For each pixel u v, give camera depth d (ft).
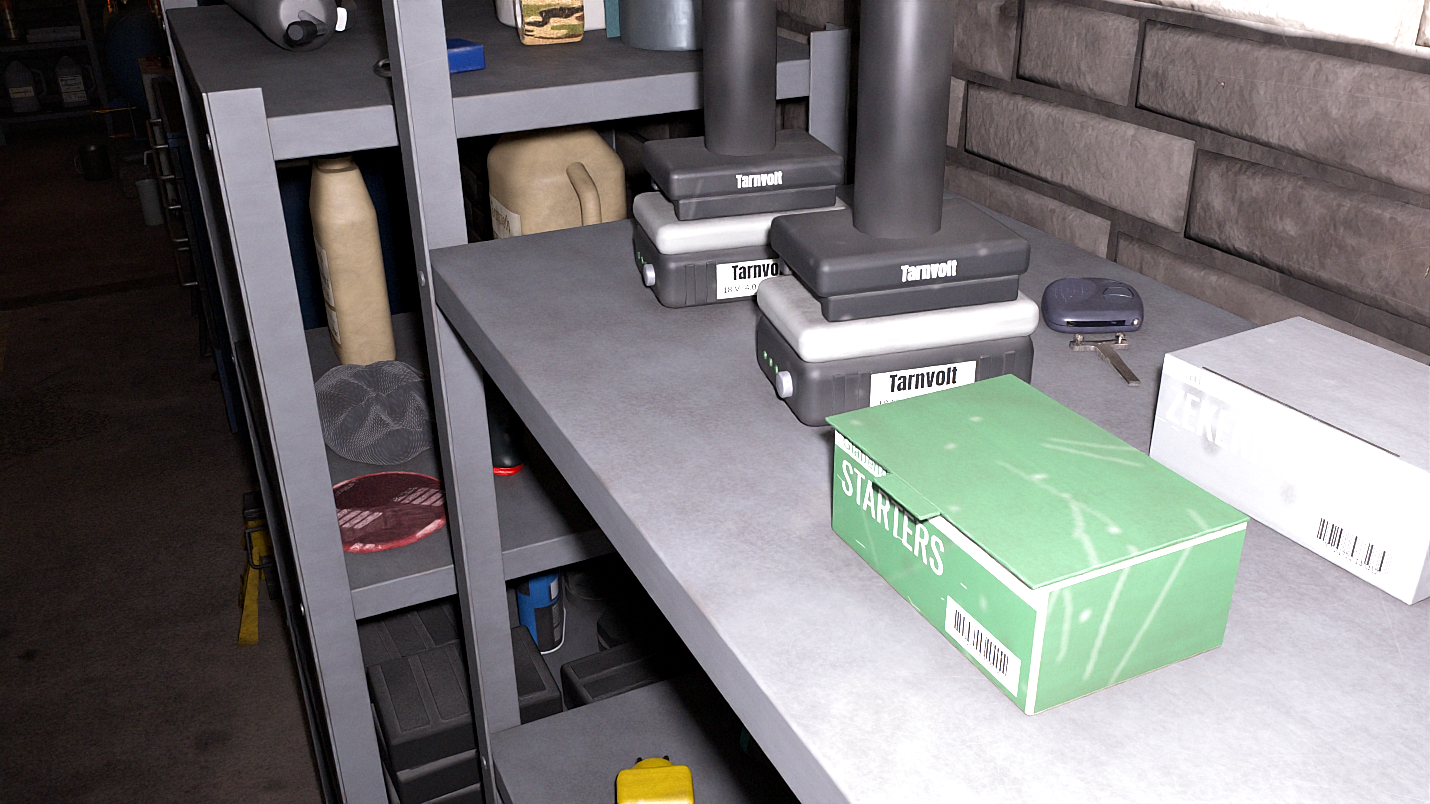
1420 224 1.863
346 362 4.190
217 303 9.445
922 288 1.727
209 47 3.283
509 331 2.144
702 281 2.192
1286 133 2.052
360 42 3.313
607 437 1.778
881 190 1.724
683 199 2.128
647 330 2.137
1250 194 2.142
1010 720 1.217
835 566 1.468
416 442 3.627
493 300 2.280
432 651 3.863
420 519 3.295
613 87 2.805
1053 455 1.369
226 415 11.446
